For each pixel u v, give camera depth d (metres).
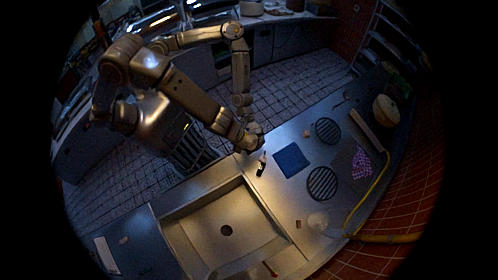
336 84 2.224
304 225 0.602
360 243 0.378
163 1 3.786
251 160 0.757
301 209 0.640
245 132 0.504
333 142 0.797
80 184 1.338
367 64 2.122
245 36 1.884
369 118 0.781
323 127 0.842
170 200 0.655
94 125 0.345
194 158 1.078
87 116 1.013
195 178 0.713
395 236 0.209
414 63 1.129
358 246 0.386
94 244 0.410
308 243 0.557
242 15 1.680
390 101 0.643
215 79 1.999
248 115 0.542
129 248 0.488
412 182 0.369
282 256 0.534
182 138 0.787
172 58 1.347
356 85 1.035
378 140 0.713
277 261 0.523
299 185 0.695
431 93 0.540
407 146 0.662
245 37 1.900
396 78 1.096
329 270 0.373
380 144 0.705
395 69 1.200
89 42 4.005
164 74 0.252
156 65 0.235
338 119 0.869
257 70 2.312
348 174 0.704
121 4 3.905
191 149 0.969
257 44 1.869
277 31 1.799
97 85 0.217
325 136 0.815
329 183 0.691
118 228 0.535
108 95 0.255
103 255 0.391
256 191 0.691
